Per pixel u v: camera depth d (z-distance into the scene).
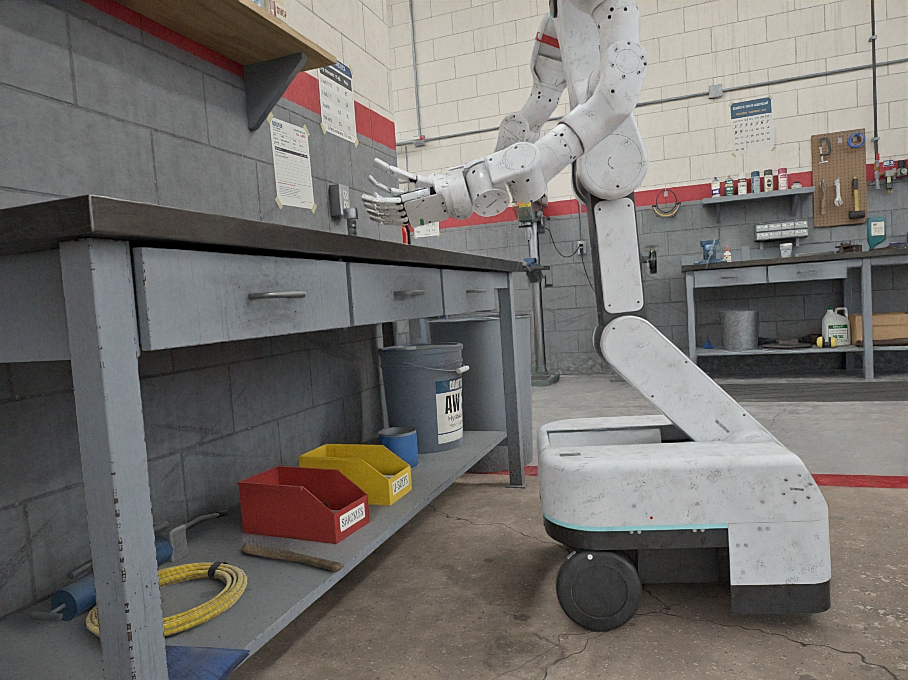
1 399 1.179
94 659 0.967
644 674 1.195
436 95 5.941
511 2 5.624
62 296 0.775
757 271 4.526
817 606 1.288
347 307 1.194
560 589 1.353
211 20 1.582
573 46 1.454
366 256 1.225
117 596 0.719
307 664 1.305
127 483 0.723
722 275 4.609
